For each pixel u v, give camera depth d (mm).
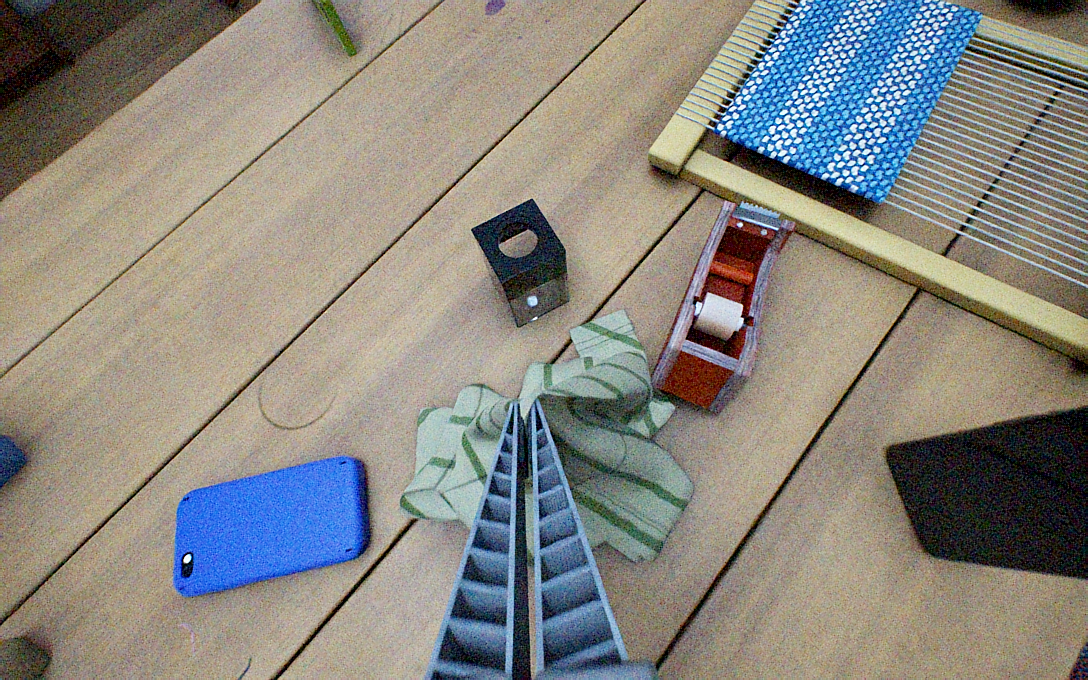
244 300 384
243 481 318
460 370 348
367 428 339
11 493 347
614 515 284
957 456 244
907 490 285
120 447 351
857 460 303
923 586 278
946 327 327
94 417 361
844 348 328
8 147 1520
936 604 274
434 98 439
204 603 310
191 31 1629
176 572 302
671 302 351
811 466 305
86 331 388
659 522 288
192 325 381
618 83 425
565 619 112
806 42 379
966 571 278
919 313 332
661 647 279
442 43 461
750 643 276
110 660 303
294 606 304
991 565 237
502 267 286
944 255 347
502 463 169
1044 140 368
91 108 1545
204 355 371
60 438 358
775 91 365
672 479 288
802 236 359
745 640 277
